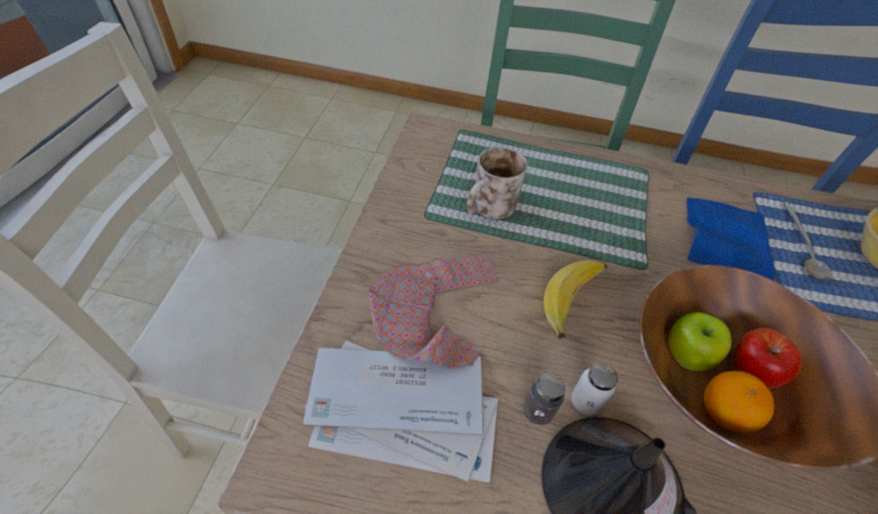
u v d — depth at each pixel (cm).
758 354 67.4
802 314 71.6
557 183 96.5
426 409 65.8
